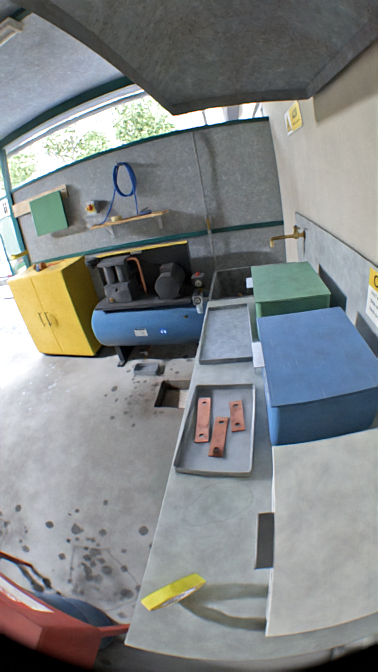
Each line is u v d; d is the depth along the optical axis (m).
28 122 1.943
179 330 1.990
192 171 2.045
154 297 2.101
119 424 1.618
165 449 1.384
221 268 2.351
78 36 0.242
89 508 0.967
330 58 0.468
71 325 2.298
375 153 0.487
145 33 0.395
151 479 1.177
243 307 1.220
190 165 2.027
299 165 1.250
